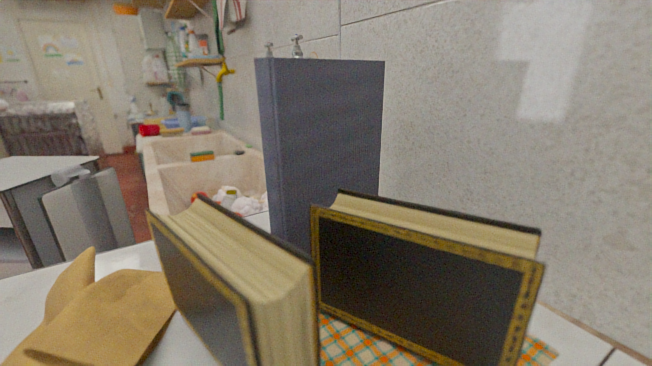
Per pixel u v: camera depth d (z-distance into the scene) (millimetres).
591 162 292
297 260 218
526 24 315
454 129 414
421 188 489
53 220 1027
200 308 255
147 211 297
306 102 345
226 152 1796
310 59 333
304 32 837
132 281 369
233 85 1557
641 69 250
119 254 481
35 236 1063
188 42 1907
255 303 183
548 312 348
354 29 551
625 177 273
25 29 4093
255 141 1429
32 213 1052
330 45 743
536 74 316
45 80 4348
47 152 3405
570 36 286
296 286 207
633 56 253
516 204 362
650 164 257
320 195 402
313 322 233
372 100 432
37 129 3302
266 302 191
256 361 191
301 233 393
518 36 324
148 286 376
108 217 1256
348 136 413
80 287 319
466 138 401
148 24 3523
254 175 1358
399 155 517
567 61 292
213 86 1965
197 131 1791
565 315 339
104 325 287
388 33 482
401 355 298
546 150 323
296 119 340
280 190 351
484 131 378
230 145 1690
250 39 1210
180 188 1212
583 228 308
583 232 309
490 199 390
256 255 241
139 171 4074
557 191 322
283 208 361
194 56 1554
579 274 320
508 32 331
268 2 996
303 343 230
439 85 420
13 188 978
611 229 289
